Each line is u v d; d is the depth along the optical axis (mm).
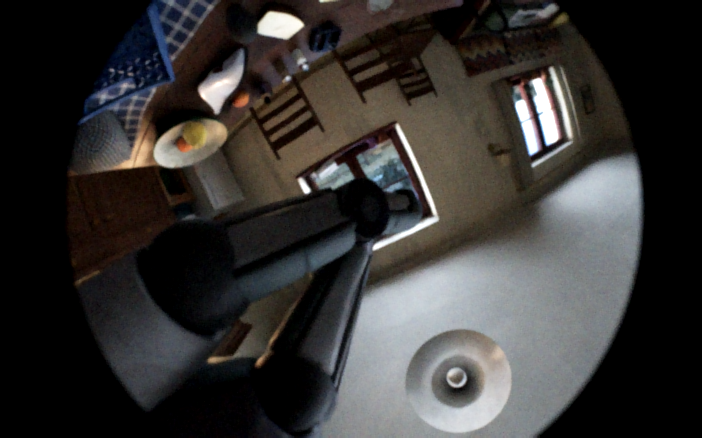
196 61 219
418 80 1240
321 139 1572
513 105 1150
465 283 1165
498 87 1132
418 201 61
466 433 309
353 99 1428
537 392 277
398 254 1871
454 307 1035
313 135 1565
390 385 729
